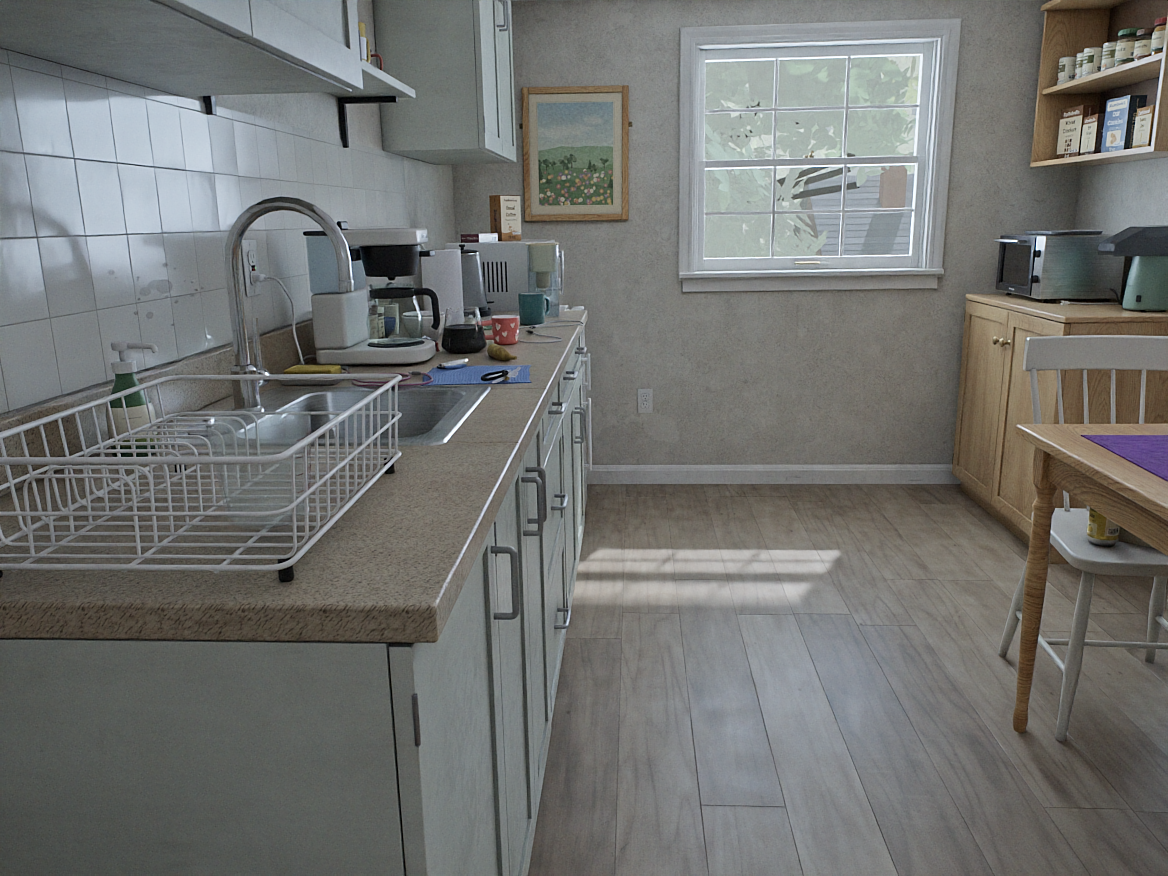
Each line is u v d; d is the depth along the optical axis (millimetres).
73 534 875
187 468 1187
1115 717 2187
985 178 3782
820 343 3989
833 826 1817
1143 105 3071
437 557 854
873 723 2182
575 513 2831
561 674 2446
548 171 3871
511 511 1421
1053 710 2223
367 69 2002
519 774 1505
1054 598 2863
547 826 1834
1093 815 1835
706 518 3687
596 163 3851
